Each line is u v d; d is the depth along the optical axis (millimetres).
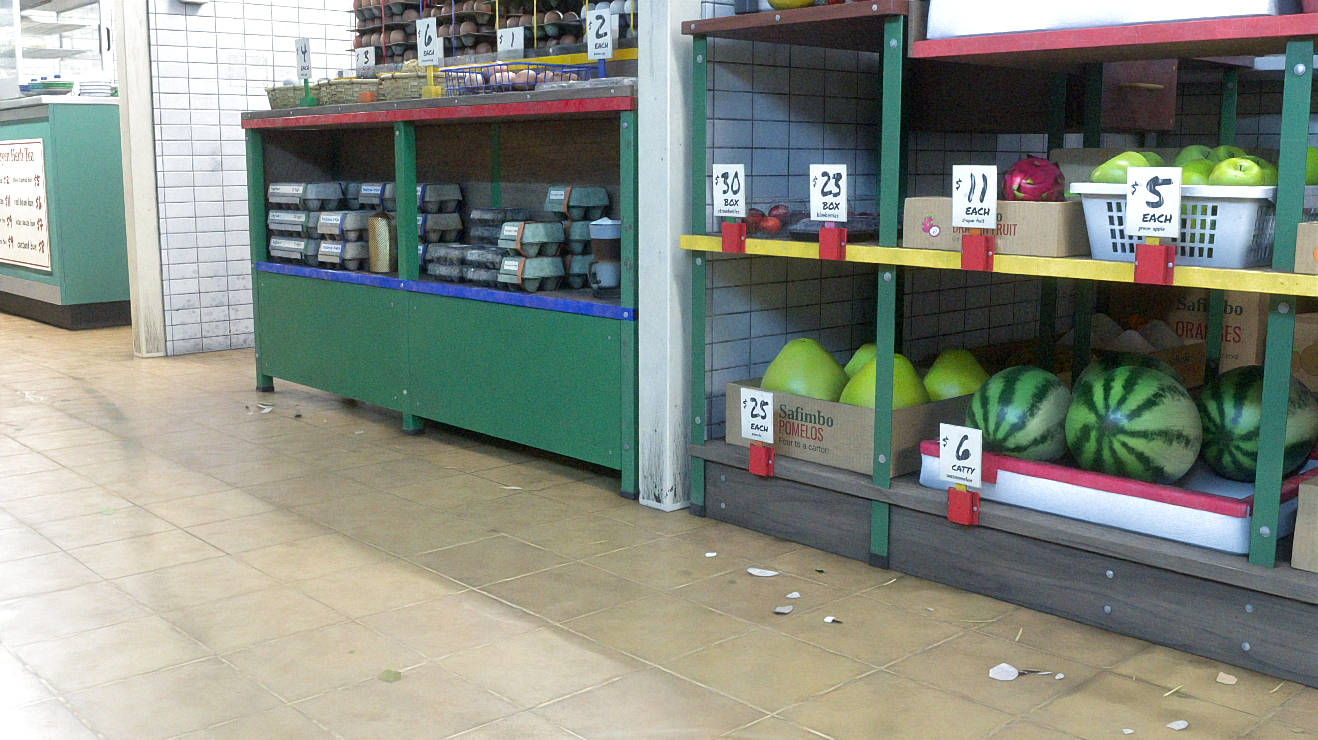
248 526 2228
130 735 1407
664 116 2213
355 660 1629
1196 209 1612
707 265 2298
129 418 3166
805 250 2010
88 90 4779
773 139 2375
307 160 3569
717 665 1615
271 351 3466
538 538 2162
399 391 2991
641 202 2280
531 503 2383
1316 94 2997
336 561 2034
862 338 2625
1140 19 1610
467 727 1436
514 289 2675
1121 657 1632
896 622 1765
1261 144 3108
